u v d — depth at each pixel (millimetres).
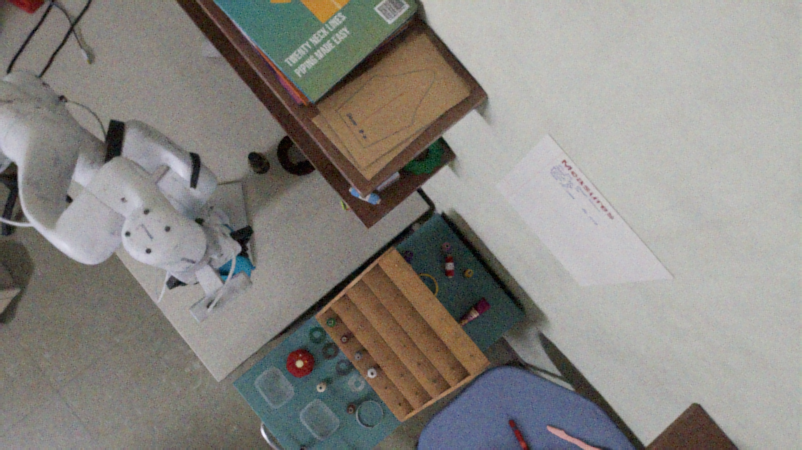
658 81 447
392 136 711
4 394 2068
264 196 1443
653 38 420
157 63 1471
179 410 2089
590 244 787
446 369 1246
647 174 551
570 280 975
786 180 407
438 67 724
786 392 619
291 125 1020
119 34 1476
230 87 1472
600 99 530
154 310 2127
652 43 424
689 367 800
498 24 590
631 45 445
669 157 503
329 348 1376
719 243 531
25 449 2050
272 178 1449
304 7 695
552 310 1219
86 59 1455
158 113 1456
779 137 386
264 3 693
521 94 654
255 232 1431
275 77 720
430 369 1283
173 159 1098
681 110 448
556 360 1558
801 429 649
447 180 1200
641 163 547
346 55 690
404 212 1454
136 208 736
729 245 520
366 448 1353
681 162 494
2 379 2074
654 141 506
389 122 712
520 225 996
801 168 388
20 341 2093
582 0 456
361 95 715
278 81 719
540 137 690
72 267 2132
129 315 2121
